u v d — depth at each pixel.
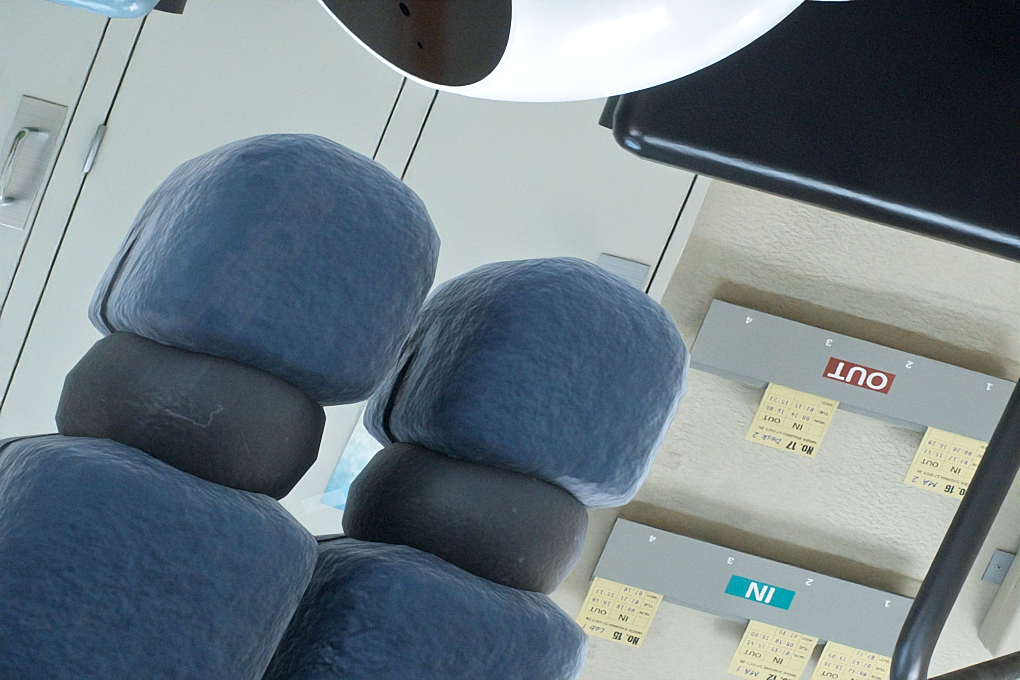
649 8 0.134
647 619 2.174
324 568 0.102
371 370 0.098
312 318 0.096
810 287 2.141
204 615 0.092
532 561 0.103
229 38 1.776
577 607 2.220
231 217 0.094
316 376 0.096
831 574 2.154
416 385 0.107
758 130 0.634
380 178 0.100
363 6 0.156
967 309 2.130
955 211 0.630
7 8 1.790
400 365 0.110
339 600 0.099
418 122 1.771
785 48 0.625
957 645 2.188
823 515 2.178
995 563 2.164
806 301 2.144
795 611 2.149
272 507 0.096
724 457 2.178
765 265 2.142
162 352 0.094
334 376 0.097
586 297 0.106
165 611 0.091
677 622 2.212
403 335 0.100
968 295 2.127
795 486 2.176
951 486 2.121
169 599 0.091
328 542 0.105
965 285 2.126
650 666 2.223
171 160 1.798
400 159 1.778
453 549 0.102
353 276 0.097
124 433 0.093
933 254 2.124
